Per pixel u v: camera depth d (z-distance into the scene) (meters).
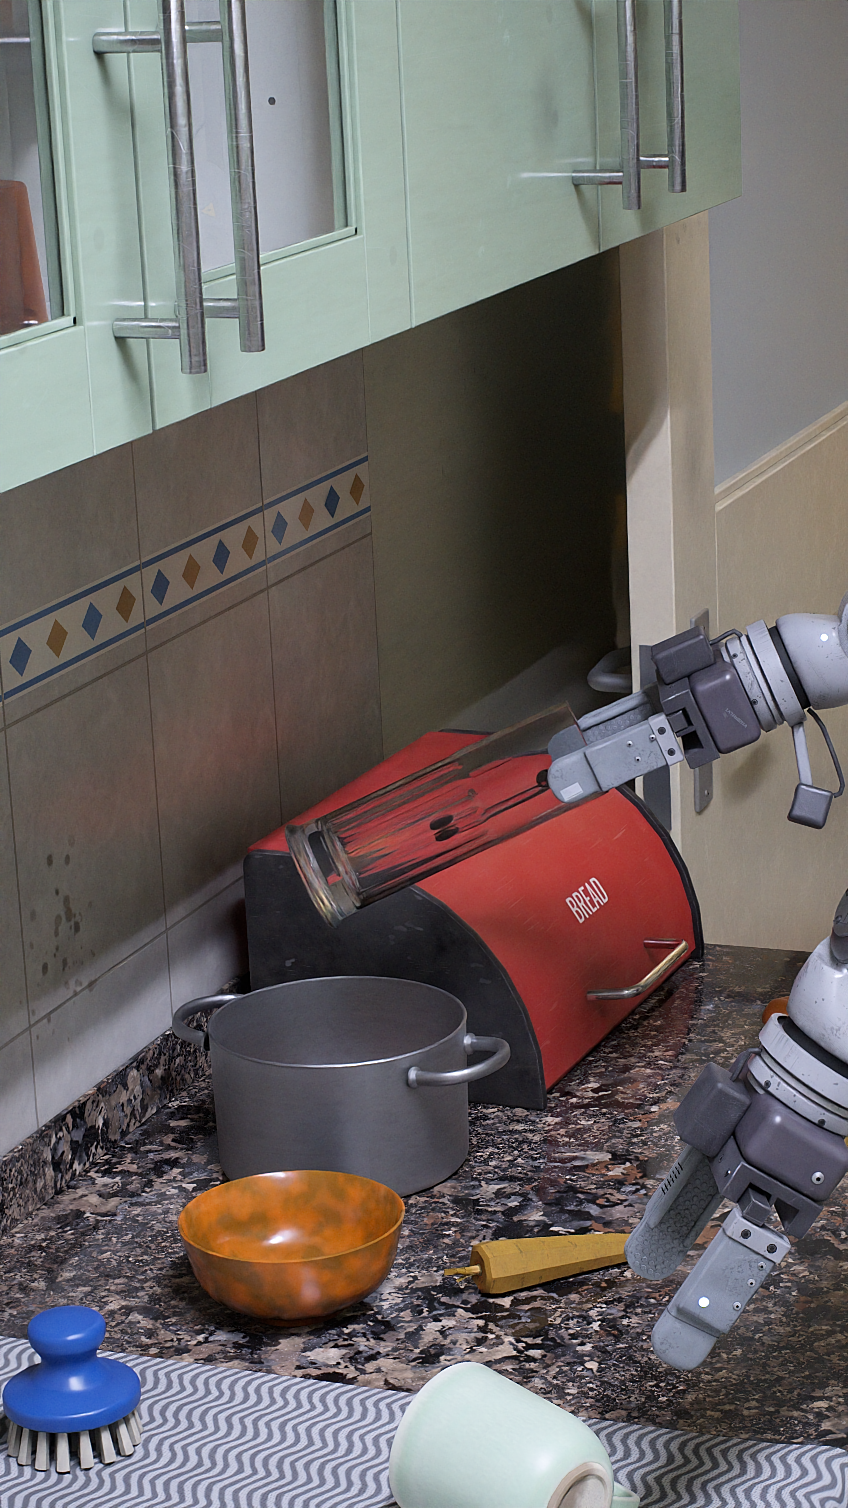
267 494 2.423
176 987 2.328
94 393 1.499
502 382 2.890
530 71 1.997
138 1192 2.167
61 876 2.158
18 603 2.083
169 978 2.317
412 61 1.824
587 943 2.380
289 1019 2.256
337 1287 1.926
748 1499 1.729
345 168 1.765
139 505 2.231
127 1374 1.823
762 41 2.941
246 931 2.433
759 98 2.943
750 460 2.982
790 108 3.037
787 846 3.153
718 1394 1.850
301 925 2.310
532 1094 2.270
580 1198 2.124
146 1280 2.033
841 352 3.255
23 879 2.110
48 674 2.125
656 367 2.688
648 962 2.466
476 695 2.875
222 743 2.376
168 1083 2.316
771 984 2.499
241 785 2.410
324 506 2.520
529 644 2.993
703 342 2.769
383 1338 1.939
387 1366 1.903
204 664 2.340
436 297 1.877
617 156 2.157
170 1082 2.319
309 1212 2.038
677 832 2.791
